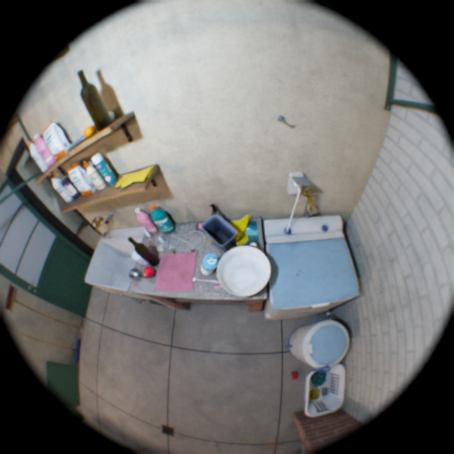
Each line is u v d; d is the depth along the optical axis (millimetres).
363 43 194
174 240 1144
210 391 1085
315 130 615
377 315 655
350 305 1018
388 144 519
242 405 953
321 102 499
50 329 1043
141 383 1141
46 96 316
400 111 339
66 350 1150
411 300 397
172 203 1070
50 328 1050
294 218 1029
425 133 243
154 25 246
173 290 919
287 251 948
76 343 1385
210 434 739
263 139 692
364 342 709
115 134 643
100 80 392
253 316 1506
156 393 1072
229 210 1109
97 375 1139
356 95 418
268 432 691
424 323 263
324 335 801
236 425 802
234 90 513
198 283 929
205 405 984
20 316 643
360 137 581
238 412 905
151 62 387
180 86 494
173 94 521
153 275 986
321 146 677
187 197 1023
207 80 479
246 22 264
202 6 200
